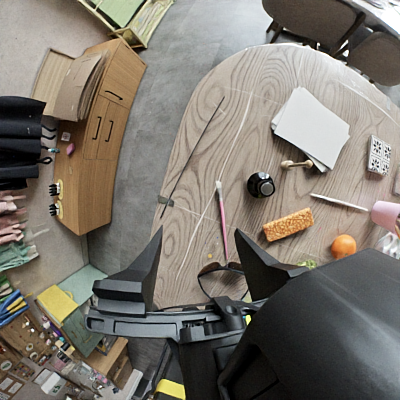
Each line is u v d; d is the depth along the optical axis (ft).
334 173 0.896
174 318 0.241
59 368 2.201
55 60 1.439
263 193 0.785
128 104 3.274
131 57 2.449
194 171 1.073
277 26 2.120
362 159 0.818
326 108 0.764
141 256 0.314
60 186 2.851
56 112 2.031
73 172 2.671
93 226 3.548
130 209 4.093
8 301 1.260
